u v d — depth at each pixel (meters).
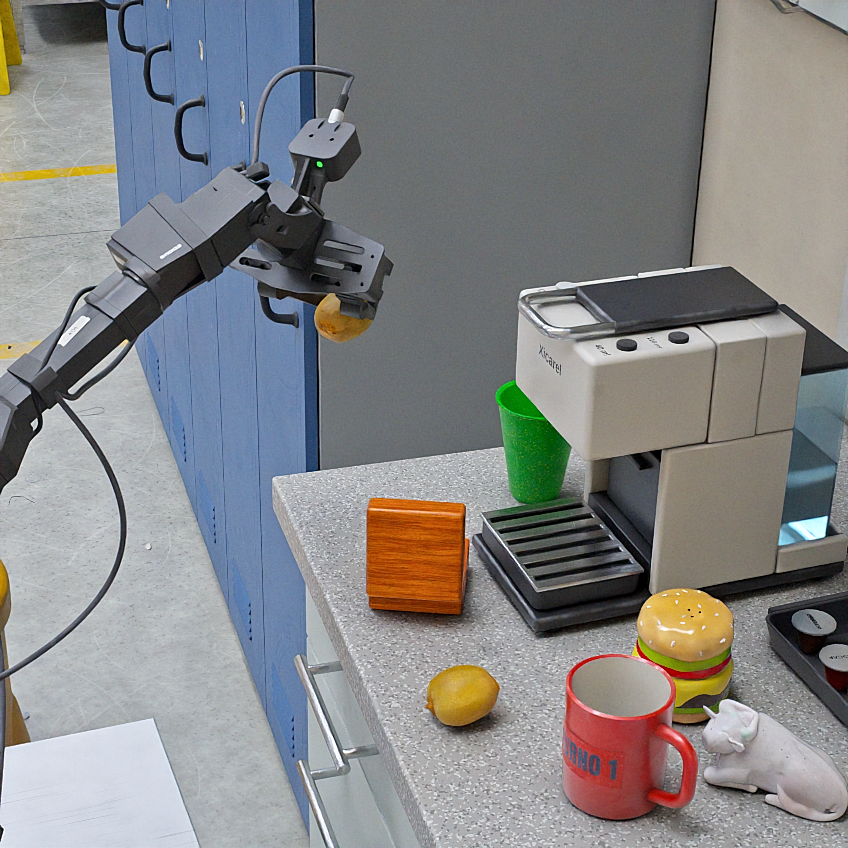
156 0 2.908
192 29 2.589
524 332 1.488
